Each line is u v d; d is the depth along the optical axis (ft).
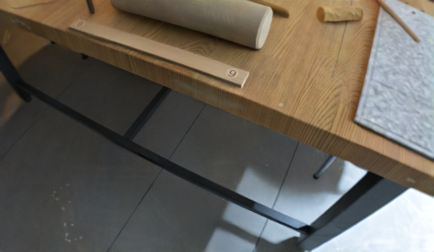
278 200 3.499
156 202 3.468
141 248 3.111
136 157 3.849
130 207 3.415
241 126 4.183
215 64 1.159
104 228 3.234
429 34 1.389
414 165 0.900
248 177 3.694
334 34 1.345
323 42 1.300
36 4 1.536
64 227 3.206
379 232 3.190
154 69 1.221
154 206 3.435
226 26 1.157
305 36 1.323
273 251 3.109
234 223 3.321
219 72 1.131
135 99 4.473
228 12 1.134
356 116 1.013
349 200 1.897
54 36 1.444
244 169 3.764
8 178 3.561
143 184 3.611
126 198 3.485
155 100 3.741
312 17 1.430
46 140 3.975
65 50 5.242
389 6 1.544
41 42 5.432
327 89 1.114
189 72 1.157
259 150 3.942
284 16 1.399
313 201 3.482
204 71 1.134
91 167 3.734
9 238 3.048
